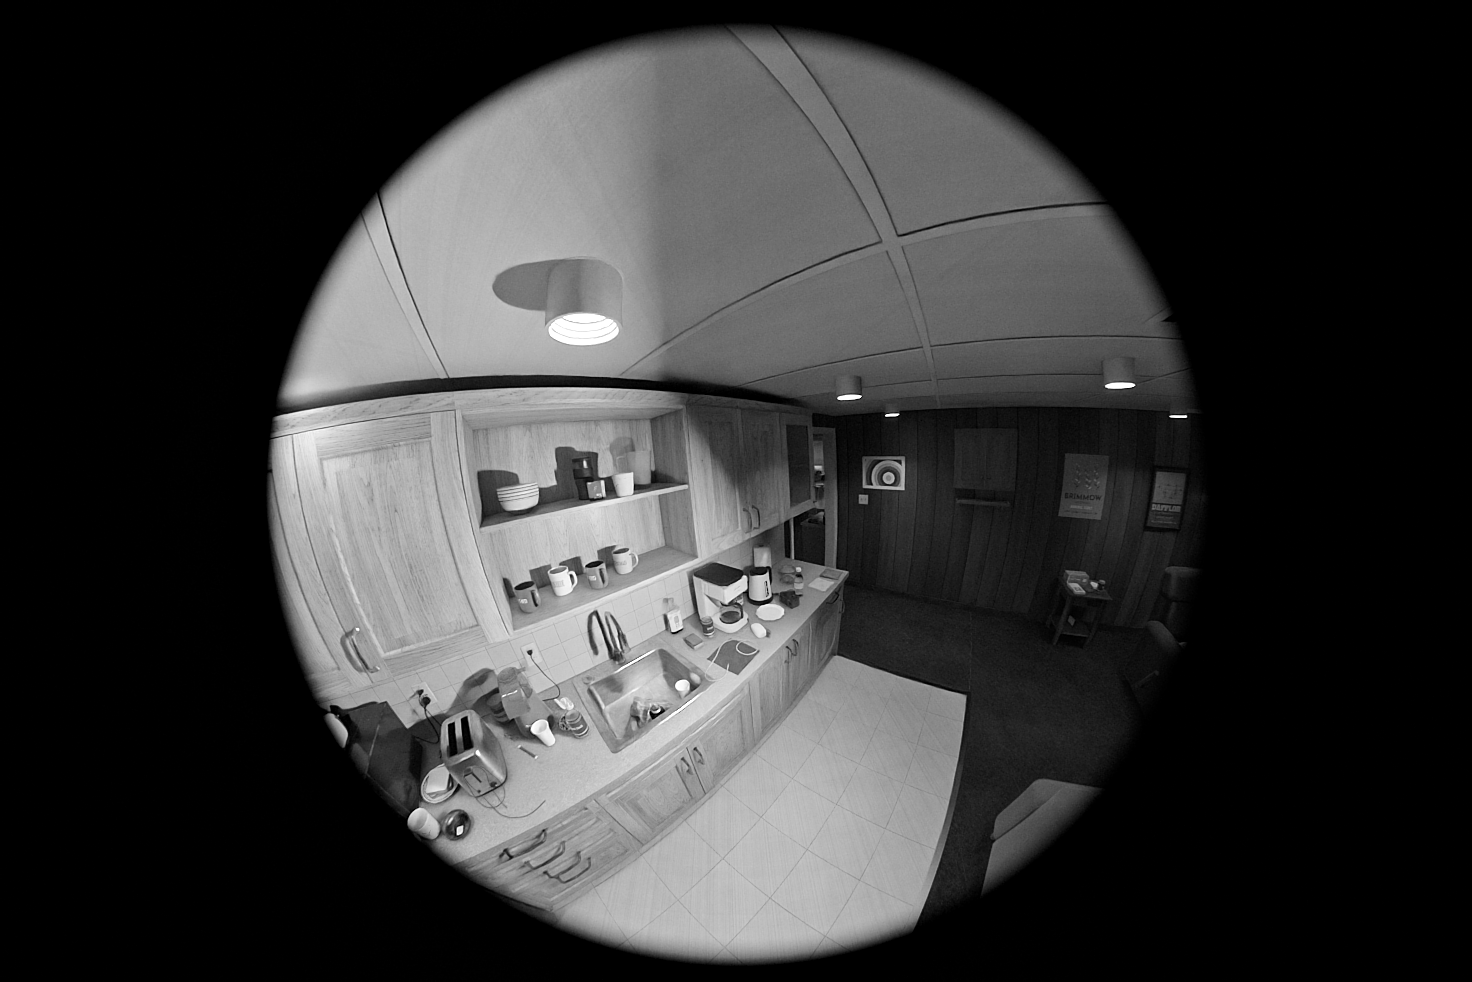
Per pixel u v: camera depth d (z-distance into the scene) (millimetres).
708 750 960
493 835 267
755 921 358
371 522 339
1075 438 1385
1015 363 719
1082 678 956
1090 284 193
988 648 1706
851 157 149
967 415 2085
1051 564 1652
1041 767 612
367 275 110
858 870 525
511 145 85
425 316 249
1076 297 245
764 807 944
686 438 1118
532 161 111
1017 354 628
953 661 1717
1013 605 1939
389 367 317
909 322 557
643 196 199
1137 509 990
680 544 1294
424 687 521
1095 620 1126
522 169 115
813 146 143
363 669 263
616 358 728
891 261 330
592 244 260
